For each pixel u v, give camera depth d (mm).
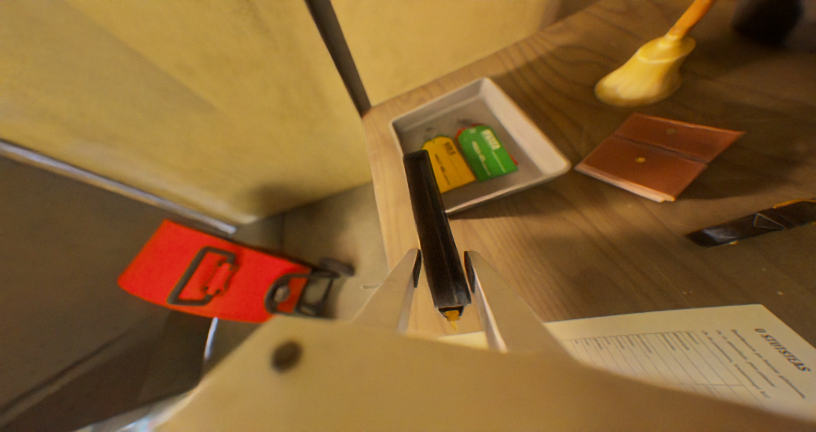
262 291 806
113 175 1153
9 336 857
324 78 878
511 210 327
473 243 324
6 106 845
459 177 372
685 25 280
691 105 314
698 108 310
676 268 249
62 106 856
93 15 666
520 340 65
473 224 336
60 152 1013
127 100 857
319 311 1124
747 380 210
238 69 810
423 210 148
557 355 60
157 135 992
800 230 239
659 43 302
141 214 1280
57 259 984
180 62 773
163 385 1150
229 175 1263
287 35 745
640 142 306
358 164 1347
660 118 307
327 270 1275
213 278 708
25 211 961
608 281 260
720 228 225
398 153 450
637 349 232
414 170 166
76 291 999
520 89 417
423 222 143
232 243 763
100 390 983
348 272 1143
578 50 411
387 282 105
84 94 829
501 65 459
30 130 921
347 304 1206
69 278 994
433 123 450
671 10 385
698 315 231
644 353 230
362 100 532
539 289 276
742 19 318
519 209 324
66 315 961
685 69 337
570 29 438
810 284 224
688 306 235
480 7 768
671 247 257
